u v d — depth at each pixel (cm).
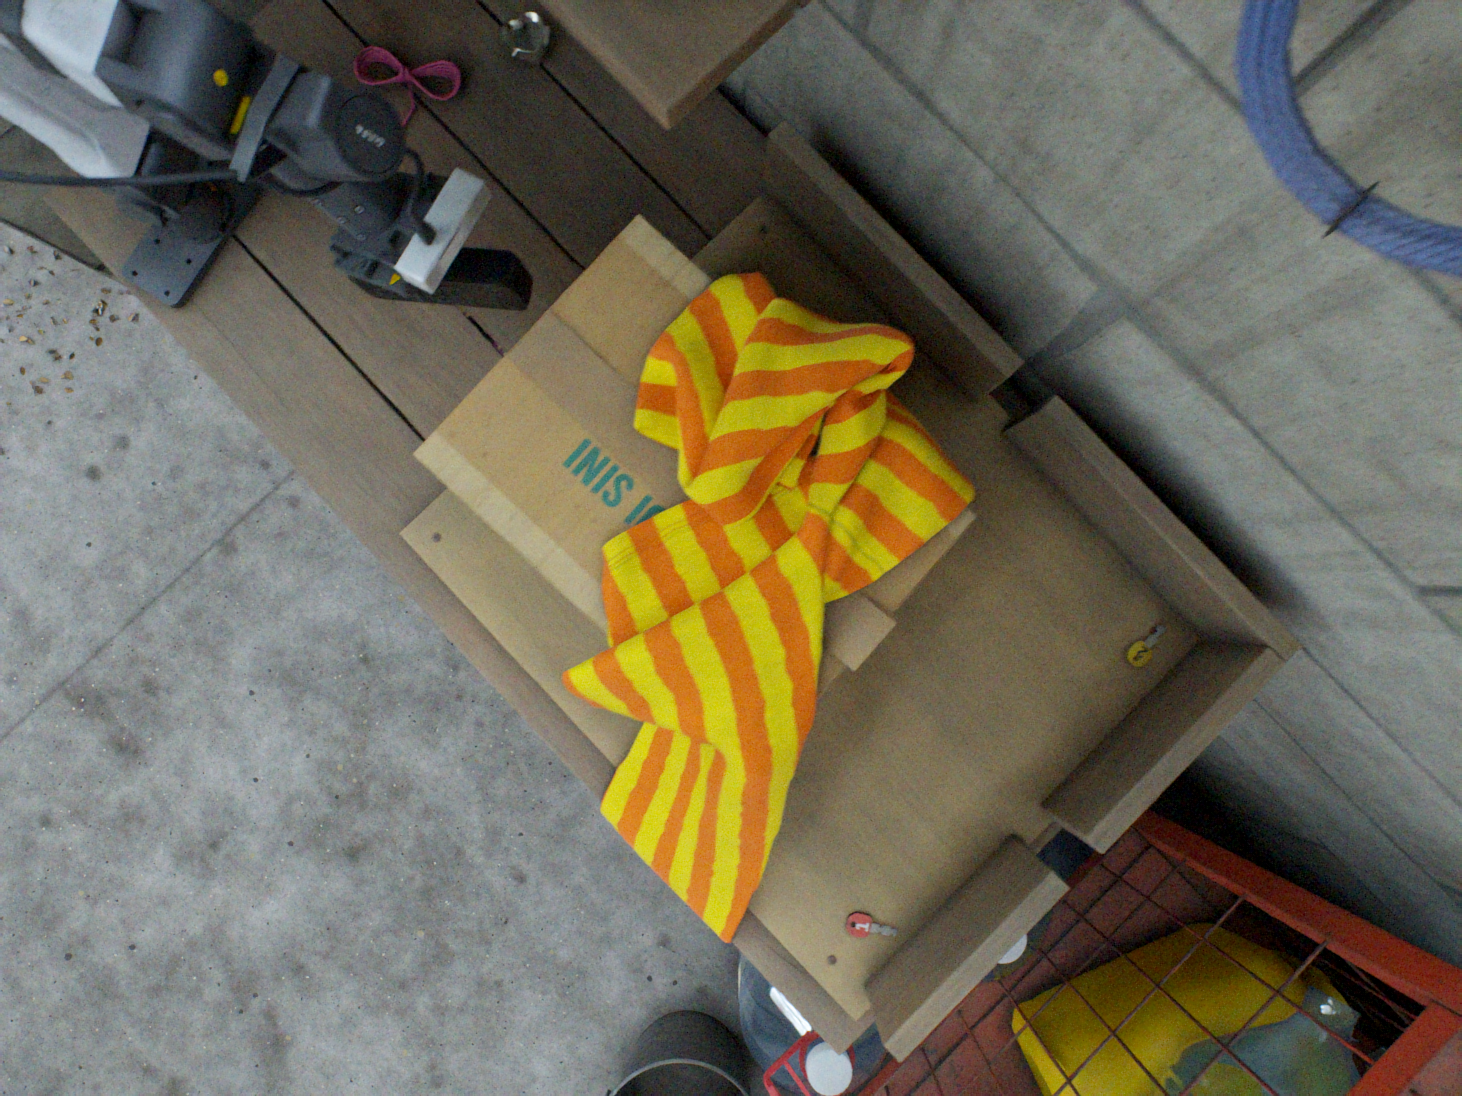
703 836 79.1
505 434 67.5
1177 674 86.3
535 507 67.1
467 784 161.3
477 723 162.2
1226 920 141.8
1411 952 87.7
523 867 160.2
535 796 161.2
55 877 159.1
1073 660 88.5
